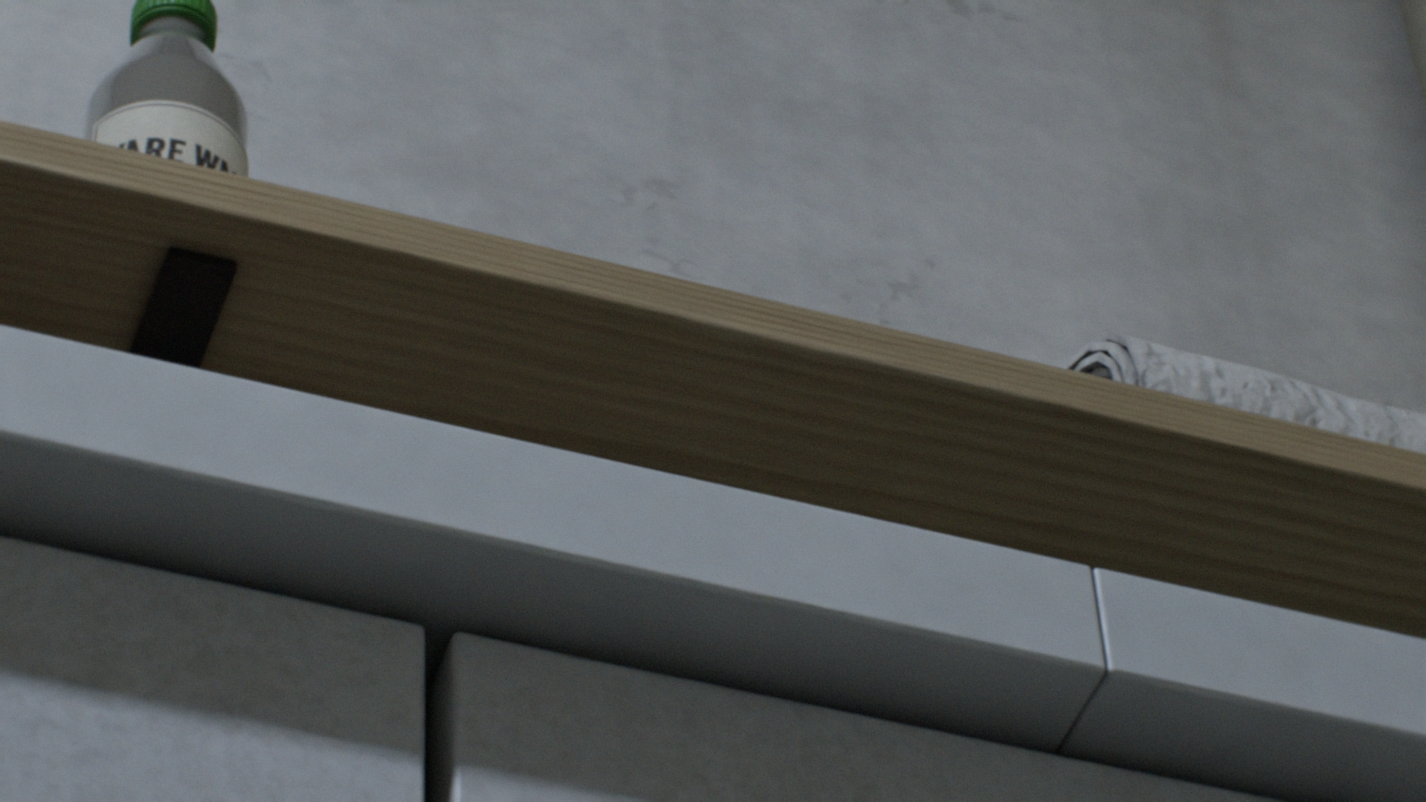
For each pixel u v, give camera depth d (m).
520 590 0.793
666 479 0.811
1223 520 1.559
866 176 1.899
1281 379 1.650
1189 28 2.075
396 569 0.788
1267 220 1.985
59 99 1.744
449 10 1.877
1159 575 1.578
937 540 0.827
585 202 1.817
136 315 1.459
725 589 0.796
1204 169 1.996
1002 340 1.851
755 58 1.932
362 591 0.791
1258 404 1.625
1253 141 2.026
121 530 0.777
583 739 0.785
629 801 0.778
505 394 1.495
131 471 0.766
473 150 1.815
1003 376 1.512
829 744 0.807
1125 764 0.838
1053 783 0.821
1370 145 2.060
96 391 0.774
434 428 0.799
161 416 0.775
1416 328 1.967
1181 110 2.023
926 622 0.809
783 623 0.803
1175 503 1.551
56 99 1.743
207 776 0.746
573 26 1.901
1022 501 1.546
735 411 1.506
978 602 0.818
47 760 0.736
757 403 1.504
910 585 0.815
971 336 1.846
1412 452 1.566
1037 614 0.822
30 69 1.751
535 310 1.467
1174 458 1.534
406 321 1.468
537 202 1.806
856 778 0.803
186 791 0.742
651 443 1.516
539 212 1.801
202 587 0.778
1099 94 2.008
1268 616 0.846
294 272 1.449
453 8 1.879
